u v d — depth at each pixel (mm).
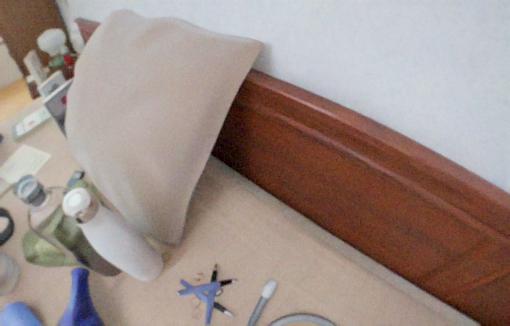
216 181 571
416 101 282
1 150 664
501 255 247
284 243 463
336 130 348
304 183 481
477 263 285
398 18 237
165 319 361
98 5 749
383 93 311
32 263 402
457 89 235
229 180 572
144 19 449
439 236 316
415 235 352
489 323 322
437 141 290
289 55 380
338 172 397
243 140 537
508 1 148
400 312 352
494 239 240
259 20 373
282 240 468
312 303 381
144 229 421
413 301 362
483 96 215
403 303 362
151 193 382
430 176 277
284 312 373
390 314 352
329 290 394
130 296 385
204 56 357
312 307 376
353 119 322
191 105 359
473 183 239
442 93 251
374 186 359
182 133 358
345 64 325
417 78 264
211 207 523
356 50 300
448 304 381
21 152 652
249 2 361
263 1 344
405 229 361
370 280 400
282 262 436
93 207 251
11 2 913
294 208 568
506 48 172
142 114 374
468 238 278
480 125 235
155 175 379
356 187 388
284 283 409
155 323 355
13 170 595
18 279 376
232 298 392
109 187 420
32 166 607
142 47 403
